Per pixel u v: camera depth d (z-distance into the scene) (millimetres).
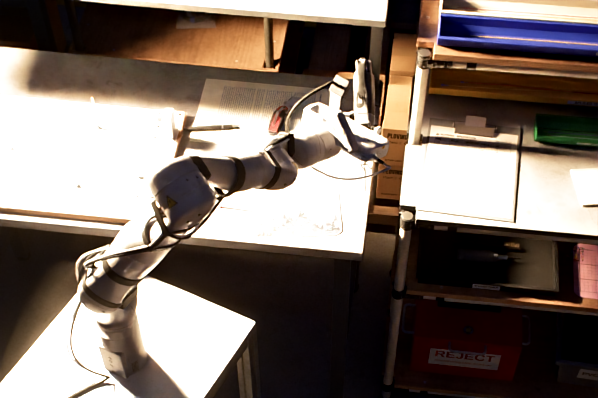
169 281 3383
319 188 2491
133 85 2709
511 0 2396
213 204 1746
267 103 2673
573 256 2690
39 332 3255
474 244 2696
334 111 2103
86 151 2535
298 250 2390
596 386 2985
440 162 2504
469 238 2722
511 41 2335
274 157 1996
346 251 2374
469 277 2642
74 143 2551
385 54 3904
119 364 2251
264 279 3392
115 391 2273
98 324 2154
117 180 2477
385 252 3468
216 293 3355
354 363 3194
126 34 3381
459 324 2904
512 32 2345
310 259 3446
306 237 2398
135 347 2235
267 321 3289
